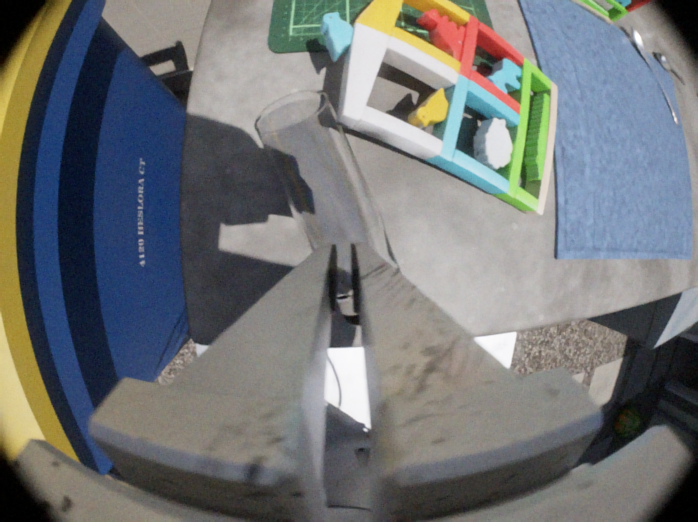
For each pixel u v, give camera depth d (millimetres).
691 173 249
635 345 1345
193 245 211
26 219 133
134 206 353
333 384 348
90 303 246
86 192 236
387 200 218
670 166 236
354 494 259
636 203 234
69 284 210
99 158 253
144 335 369
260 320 55
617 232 234
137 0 370
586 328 1265
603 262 241
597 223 230
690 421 981
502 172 199
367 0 192
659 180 235
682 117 236
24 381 107
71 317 208
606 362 1321
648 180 233
